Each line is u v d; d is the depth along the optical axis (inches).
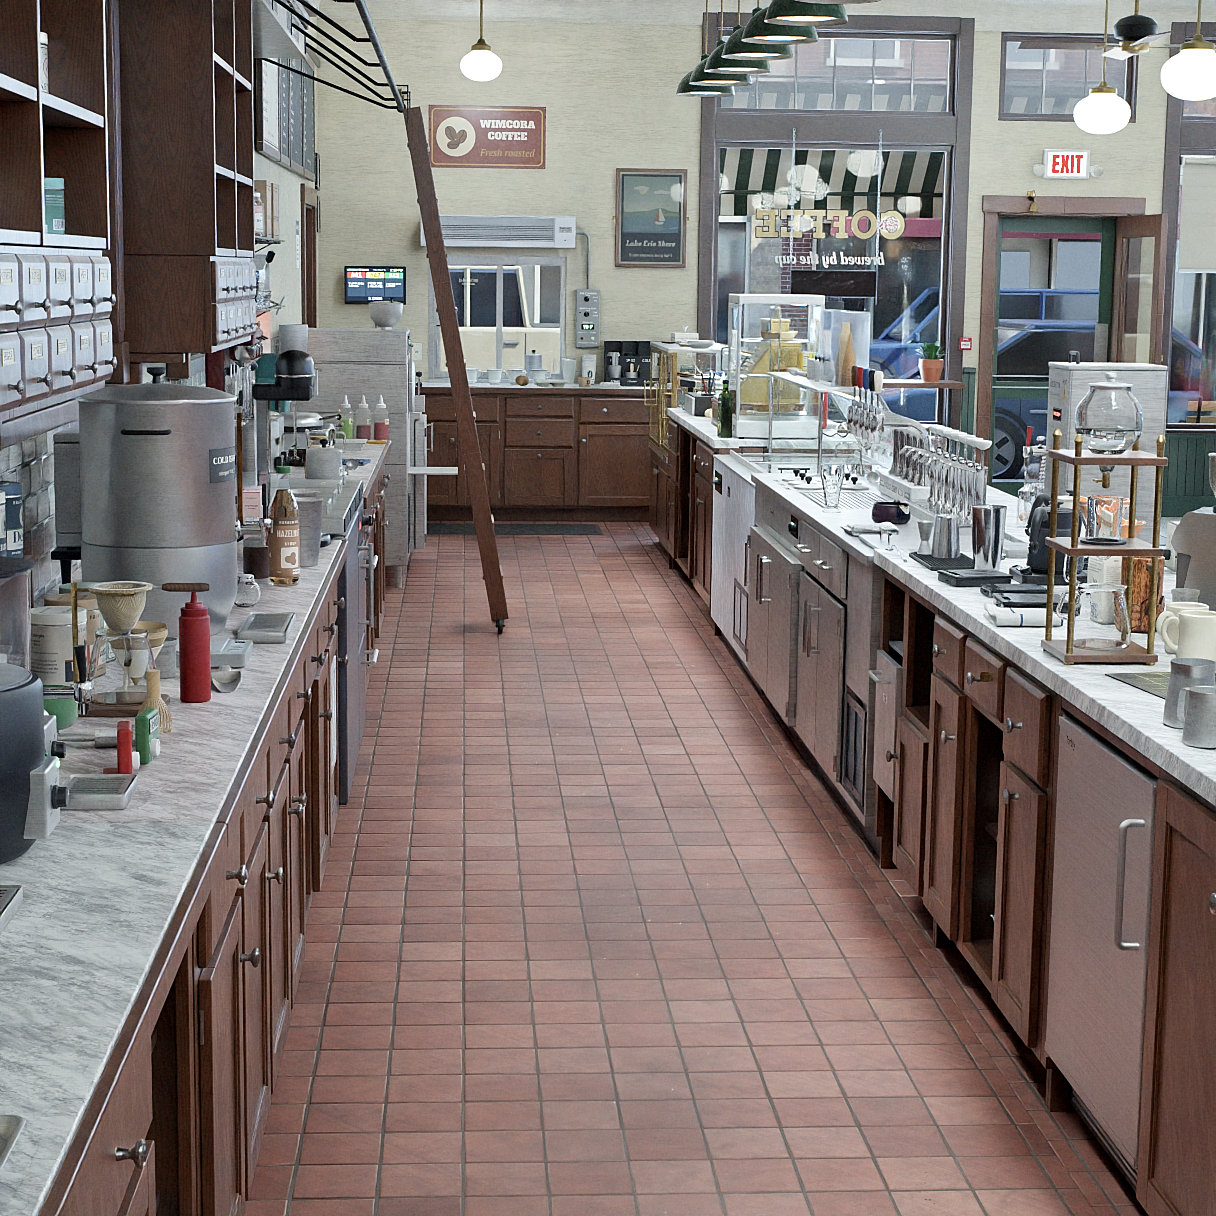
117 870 113.67
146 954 99.87
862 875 249.63
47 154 172.00
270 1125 174.57
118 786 128.24
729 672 375.39
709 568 414.71
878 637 250.17
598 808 278.99
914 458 283.78
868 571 251.34
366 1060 189.22
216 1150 129.57
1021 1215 159.65
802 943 223.83
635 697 352.21
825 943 223.95
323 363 460.42
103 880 111.79
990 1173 167.09
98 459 180.23
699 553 435.75
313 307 579.51
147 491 179.35
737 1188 163.68
